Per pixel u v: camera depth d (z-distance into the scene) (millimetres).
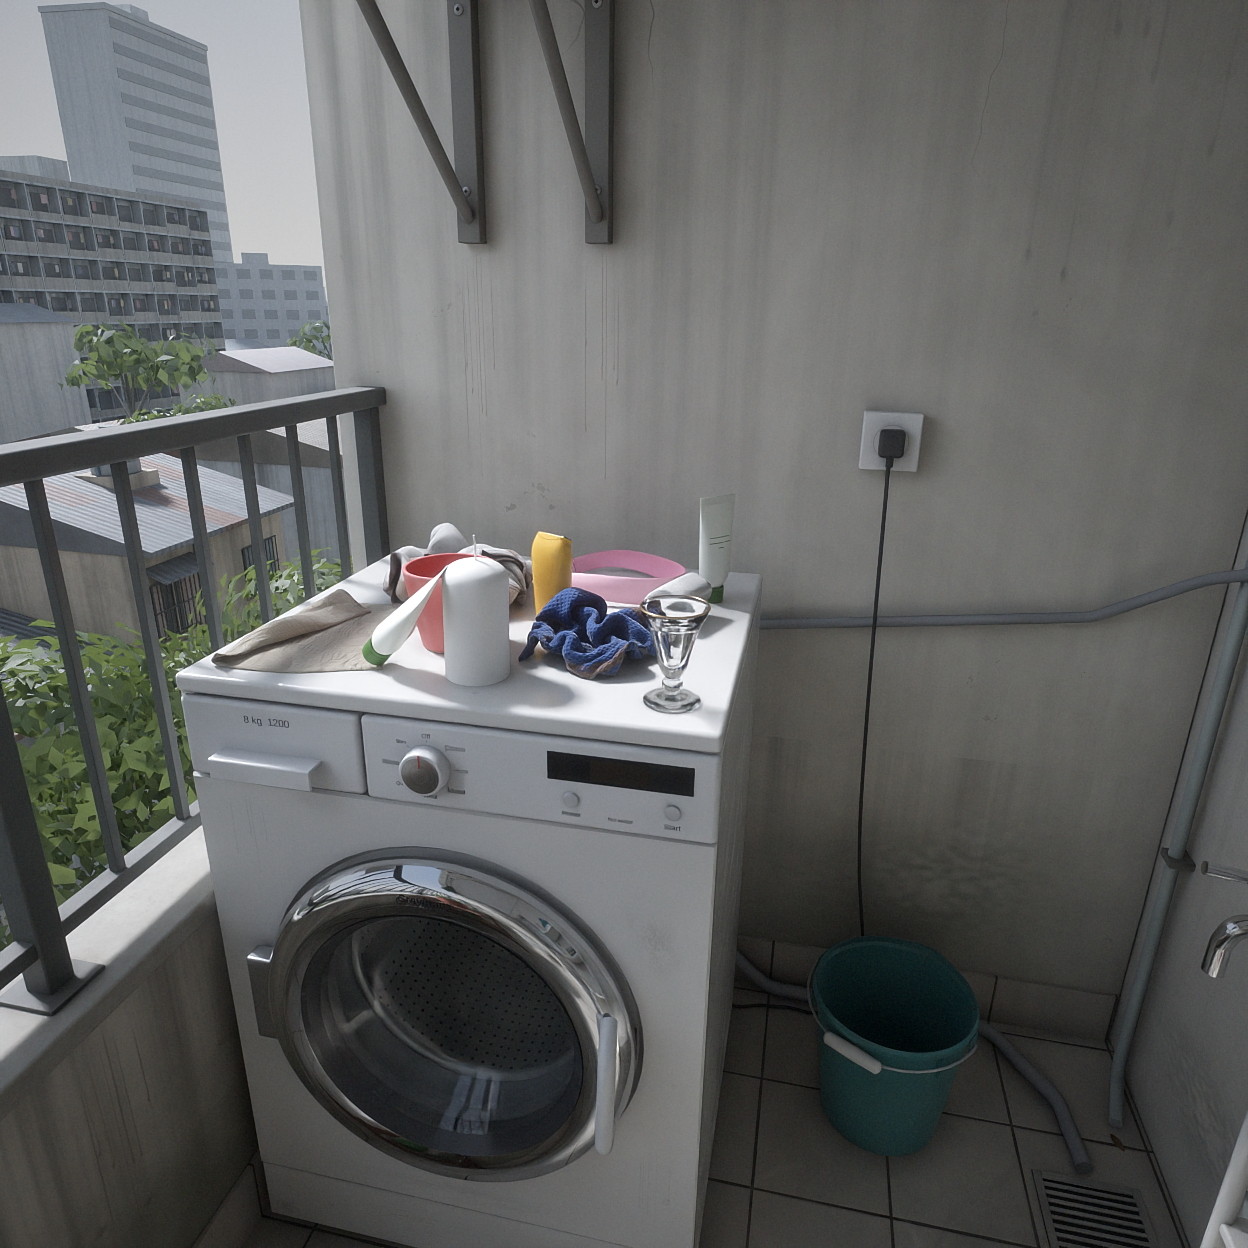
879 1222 1245
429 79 1280
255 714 933
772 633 1450
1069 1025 1567
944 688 1418
